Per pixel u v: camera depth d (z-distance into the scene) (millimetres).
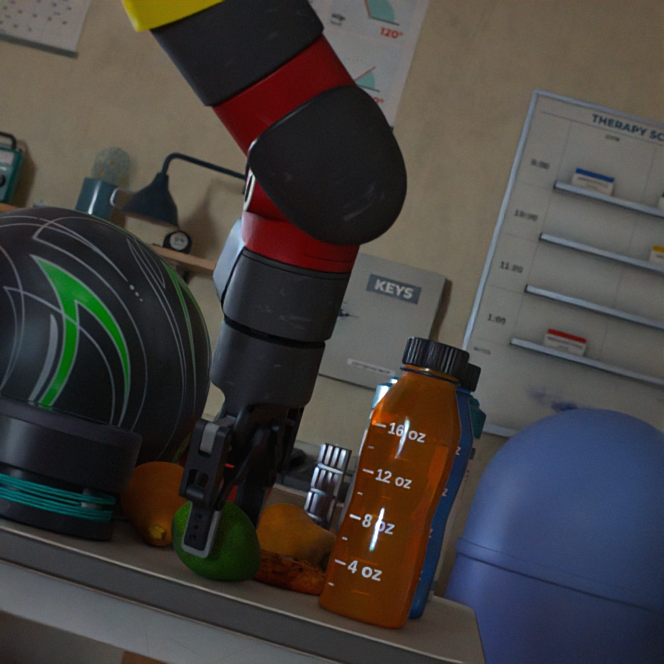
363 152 1005
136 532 1441
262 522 1491
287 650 1193
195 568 1214
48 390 1418
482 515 3069
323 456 1636
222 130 3912
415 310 3768
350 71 3900
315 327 1162
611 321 3797
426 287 3770
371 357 3766
